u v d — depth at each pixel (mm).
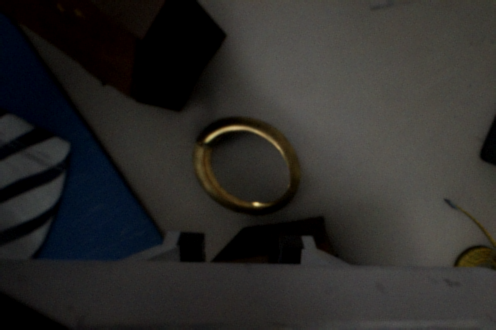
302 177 343
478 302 146
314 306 130
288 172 341
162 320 114
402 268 162
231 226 348
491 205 363
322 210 351
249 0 308
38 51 304
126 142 325
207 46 291
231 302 126
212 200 341
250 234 313
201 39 275
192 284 132
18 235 322
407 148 345
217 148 332
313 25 316
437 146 346
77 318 110
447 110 340
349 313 130
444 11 321
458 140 347
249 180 340
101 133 321
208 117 325
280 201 328
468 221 365
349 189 349
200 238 183
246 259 243
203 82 319
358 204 353
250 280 138
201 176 307
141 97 249
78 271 129
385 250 365
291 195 328
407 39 324
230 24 311
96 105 316
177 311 119
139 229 332
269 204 328
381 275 154
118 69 237
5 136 302
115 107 318
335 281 145
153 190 335
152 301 121
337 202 351
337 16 316
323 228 299
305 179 344
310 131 335
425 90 335
